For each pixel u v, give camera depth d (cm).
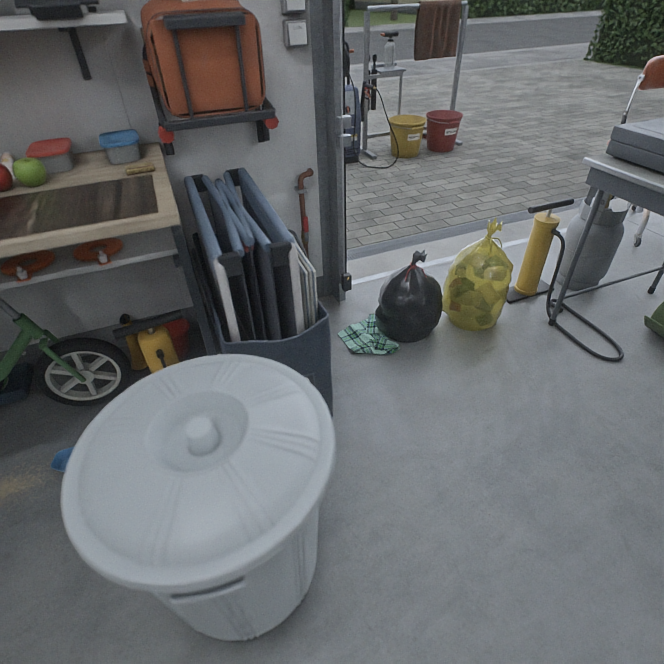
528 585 107.6
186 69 114.5
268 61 141.6
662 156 131.1
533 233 186.2
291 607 99.4
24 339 133.4
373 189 312.9
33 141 130.8
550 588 106.9
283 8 132.0
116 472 72.8
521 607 103.9
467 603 105.0
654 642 97.6
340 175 164.5
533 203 285.9
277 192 169.3
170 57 111.3
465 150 376.5
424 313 168.1
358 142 349.9
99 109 132.2
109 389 156.4
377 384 162.6
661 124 142.0
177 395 85.0
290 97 150.6
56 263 117.4
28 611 106.3
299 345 122.4
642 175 133.4
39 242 90.4
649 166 135.3
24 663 98.0
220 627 89.3
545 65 711.9
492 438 142.2
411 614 103.5
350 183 323.4
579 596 105.3
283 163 163.4
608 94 532.1
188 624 103.2
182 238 117.8
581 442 139.9
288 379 92.2
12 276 112.7
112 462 74.7
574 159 350.7
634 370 164.3
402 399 156.5
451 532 118.5
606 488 127.2
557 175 324.1
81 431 149.4
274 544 65.9
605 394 155.4
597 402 152.6
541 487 128.1
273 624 97.9
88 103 130.3
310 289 122.1
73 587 110.3
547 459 135.4
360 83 633.3
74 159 130.9
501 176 325.7
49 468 138.1
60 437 147.6
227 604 77.9
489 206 284.2
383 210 284.1
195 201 128.1
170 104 118.7
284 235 109.5
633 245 238.7
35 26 96.7
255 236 112.5
